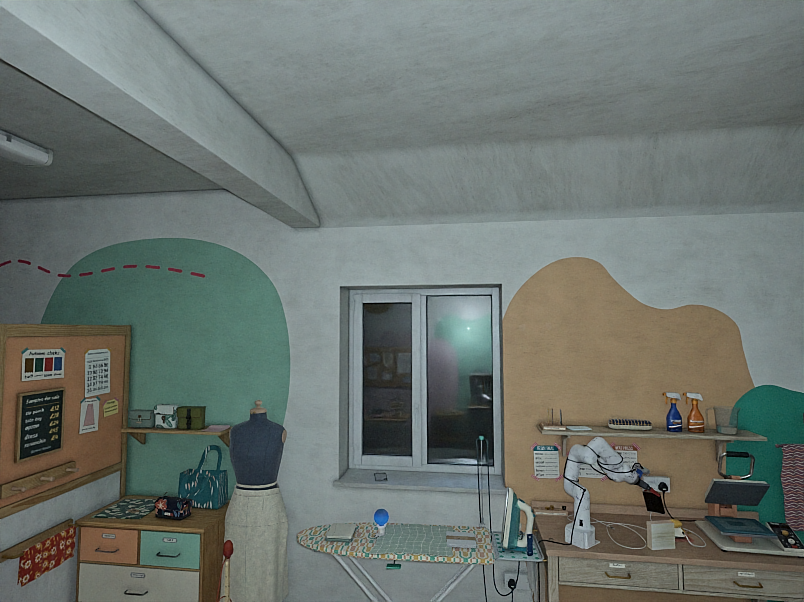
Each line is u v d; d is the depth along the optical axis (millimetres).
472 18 1512
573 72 1831
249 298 3266
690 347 2837
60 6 1165
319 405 3146
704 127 2332
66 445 2823
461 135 2423
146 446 3308
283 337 3213
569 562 2368
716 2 1440
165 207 3404
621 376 2883
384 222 3155
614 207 2919
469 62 1761
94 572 2811
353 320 3410
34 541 2589
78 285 3467
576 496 2455
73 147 2573
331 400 3137
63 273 3491
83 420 2947
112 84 1343
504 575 2906
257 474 2705
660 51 1693
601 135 2426
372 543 2398
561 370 2936
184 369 3303
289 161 2668
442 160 2667
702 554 2314
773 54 1713
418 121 2259
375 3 1442
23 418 2534
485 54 1710
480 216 3057
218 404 3250
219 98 1915
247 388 3227
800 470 2510
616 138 2451
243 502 2695
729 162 2552
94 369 3039
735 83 1915
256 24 1540
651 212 2912
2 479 2433
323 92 1982
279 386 3195
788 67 1798
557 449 2908
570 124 2295
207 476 3149
